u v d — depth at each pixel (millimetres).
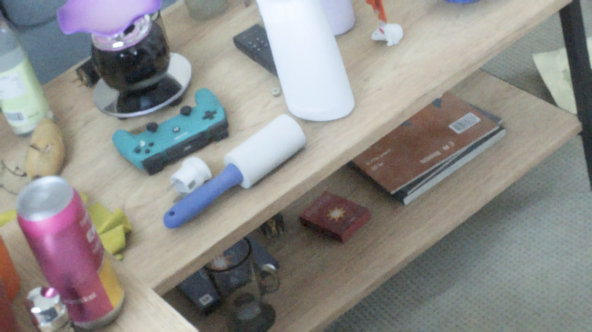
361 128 2016
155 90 2141
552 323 2236
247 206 1945
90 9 2110
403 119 2037
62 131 2178
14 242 1496
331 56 1983
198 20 2326
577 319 2230
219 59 2227
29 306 1275
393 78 2087
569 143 2545
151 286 1868
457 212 2250
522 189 2483
